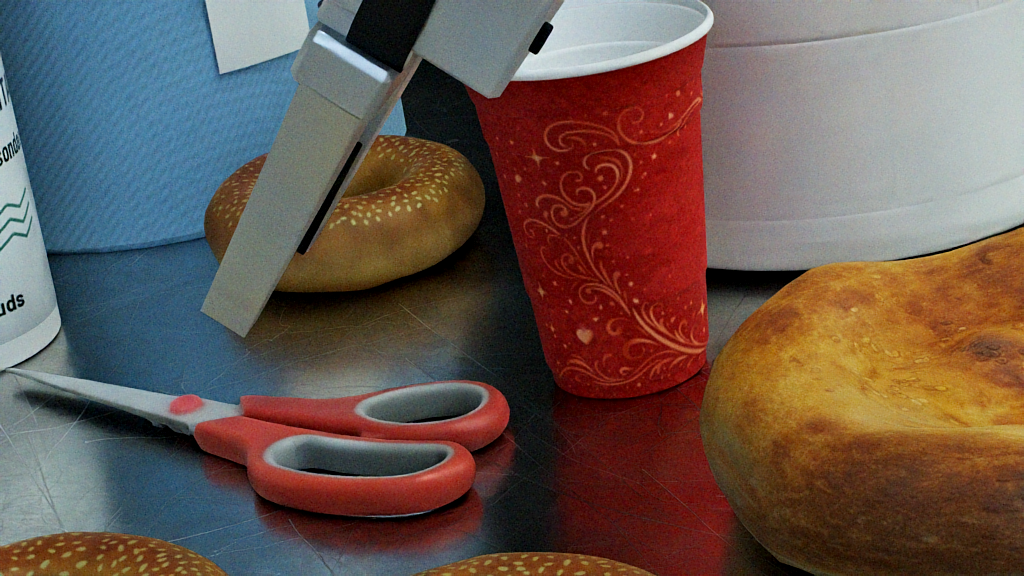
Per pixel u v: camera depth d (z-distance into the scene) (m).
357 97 0.420
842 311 0.666
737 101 0.766
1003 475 0.542
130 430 0.763
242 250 0.462
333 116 0.431
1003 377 0.643
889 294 0.681
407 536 0.661
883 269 0.694
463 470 0.674
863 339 0.659
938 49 0.755
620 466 0.682
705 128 0.775
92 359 0.828
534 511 0.663
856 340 0.656
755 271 0.808
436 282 0.846
